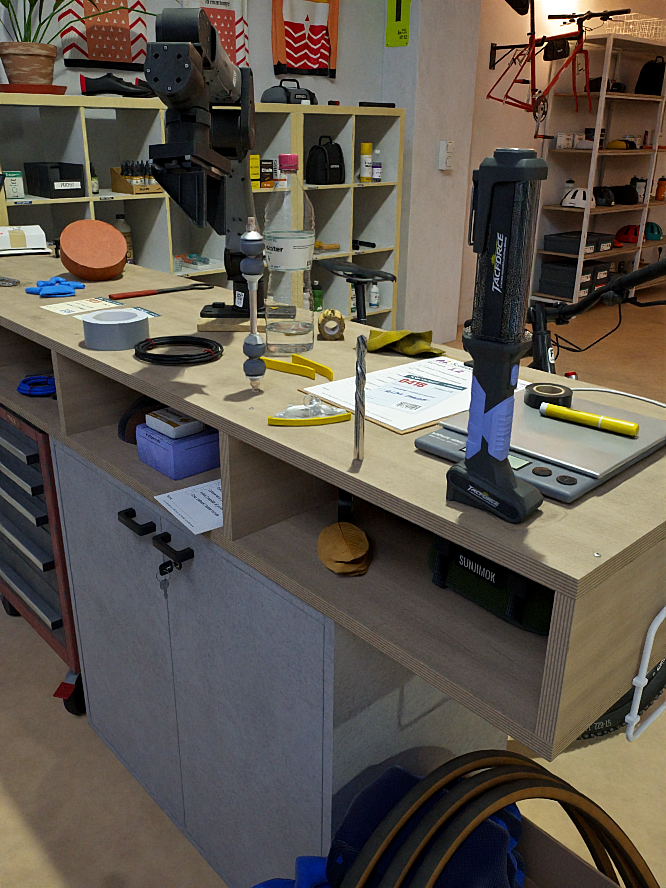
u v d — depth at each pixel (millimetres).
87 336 1341
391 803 1034
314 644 1019
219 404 1085
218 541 1131
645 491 841
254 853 1318
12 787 1709
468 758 1085
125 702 1601
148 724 1535
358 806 1030
